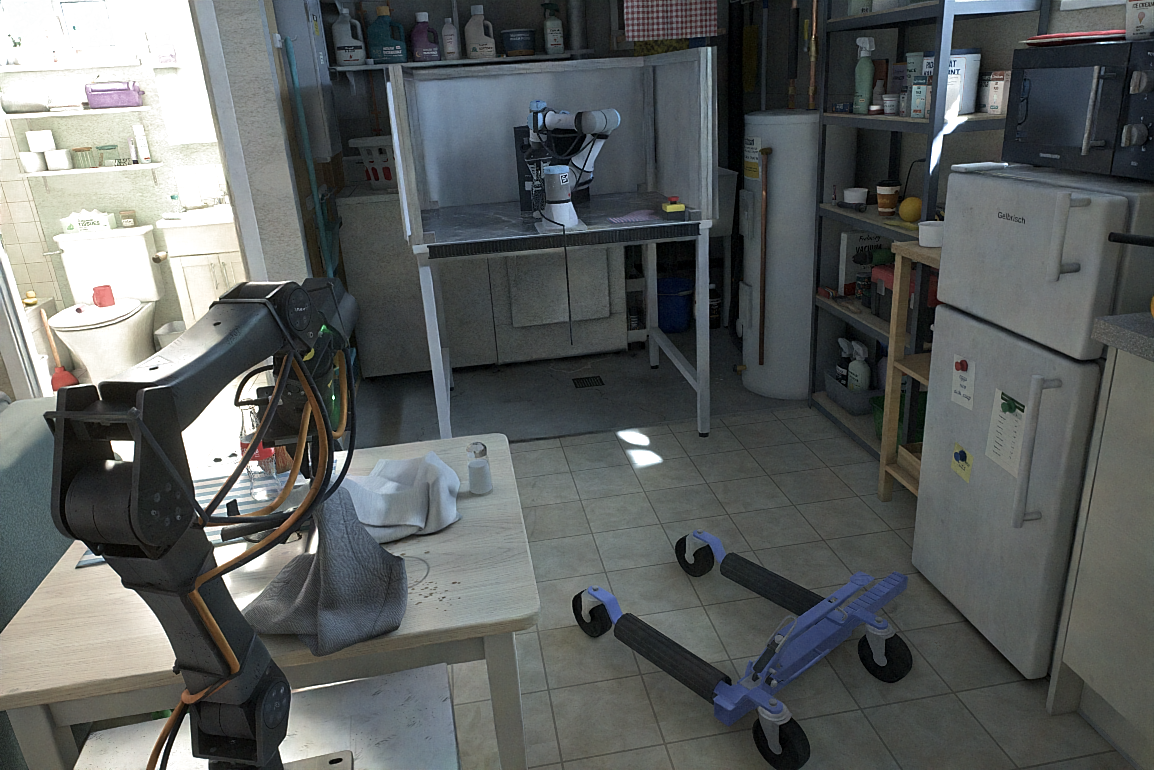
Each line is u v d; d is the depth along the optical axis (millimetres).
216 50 2684
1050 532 1720
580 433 3384
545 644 2134
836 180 3277
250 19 2682
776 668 1870
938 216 2510
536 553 2548
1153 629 1493
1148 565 1488
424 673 993
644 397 3726
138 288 4370
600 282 4118
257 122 2789
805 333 3478
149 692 1040
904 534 2526
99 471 631
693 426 3390
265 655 781
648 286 3935
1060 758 1694
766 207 3332
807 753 1658
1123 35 1707
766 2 4153
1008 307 1769
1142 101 1513
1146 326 1432
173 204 4444
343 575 1034
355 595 1044
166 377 654
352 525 1050
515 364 4270
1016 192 1703
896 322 2497
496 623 1033
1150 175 1514
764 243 3380
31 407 1763
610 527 2669
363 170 4299
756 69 4446
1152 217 1499
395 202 3847
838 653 2035
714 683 1789
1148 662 1513
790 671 1874
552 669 2041
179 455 652
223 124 2762
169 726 742
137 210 4424
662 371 4038
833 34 3626
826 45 3014
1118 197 1483
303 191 3098
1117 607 1574
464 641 1093
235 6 2662
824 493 2797
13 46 4074
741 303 3646
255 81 2746
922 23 2928
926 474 2171
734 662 2026
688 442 3246
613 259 4120
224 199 4391
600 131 2841
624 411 3585
